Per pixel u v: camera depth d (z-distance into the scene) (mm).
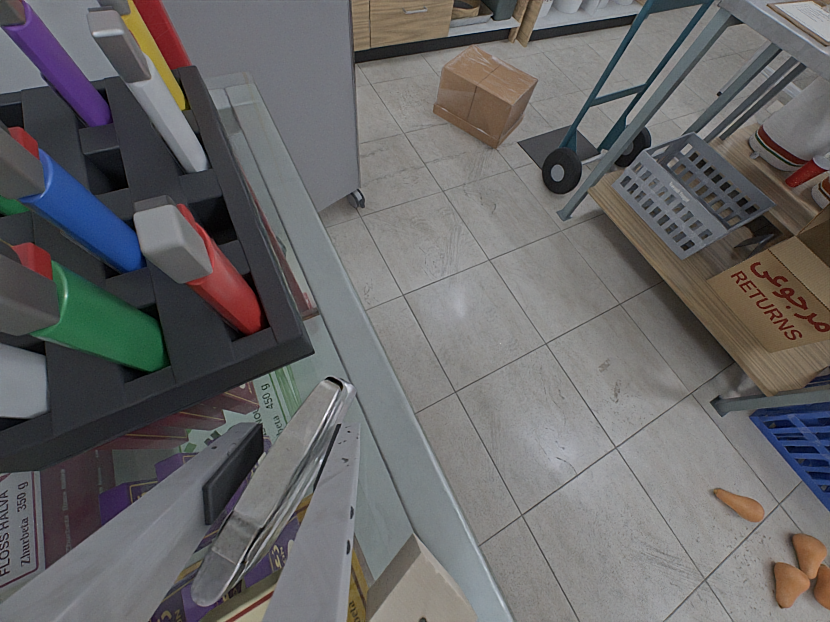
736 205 1185
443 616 96
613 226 1452
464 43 1909
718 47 2342
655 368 1177
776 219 1233
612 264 1358
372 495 470
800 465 1060
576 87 1890
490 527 902
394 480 138
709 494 1014
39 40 126
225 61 635
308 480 116
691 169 1263
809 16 711
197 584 79
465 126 1570
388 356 1071
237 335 131
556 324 1202
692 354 1222
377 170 1416
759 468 1069
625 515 958
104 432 115
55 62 133
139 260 130
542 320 1202
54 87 144
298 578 54
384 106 1602
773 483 1054
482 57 1497
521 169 1534
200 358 115
